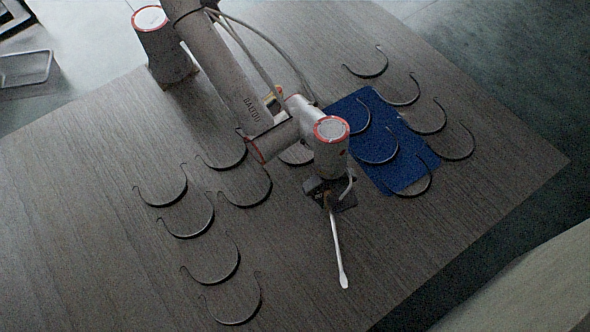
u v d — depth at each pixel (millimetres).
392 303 994
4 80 2511
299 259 1054
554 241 985
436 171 1159
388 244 1064
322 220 1102
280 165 1186
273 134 875
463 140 1203
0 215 1142
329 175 927
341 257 1052
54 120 1291
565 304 493
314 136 852
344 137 835
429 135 1212
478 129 1219
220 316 994
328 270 1038
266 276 1036
